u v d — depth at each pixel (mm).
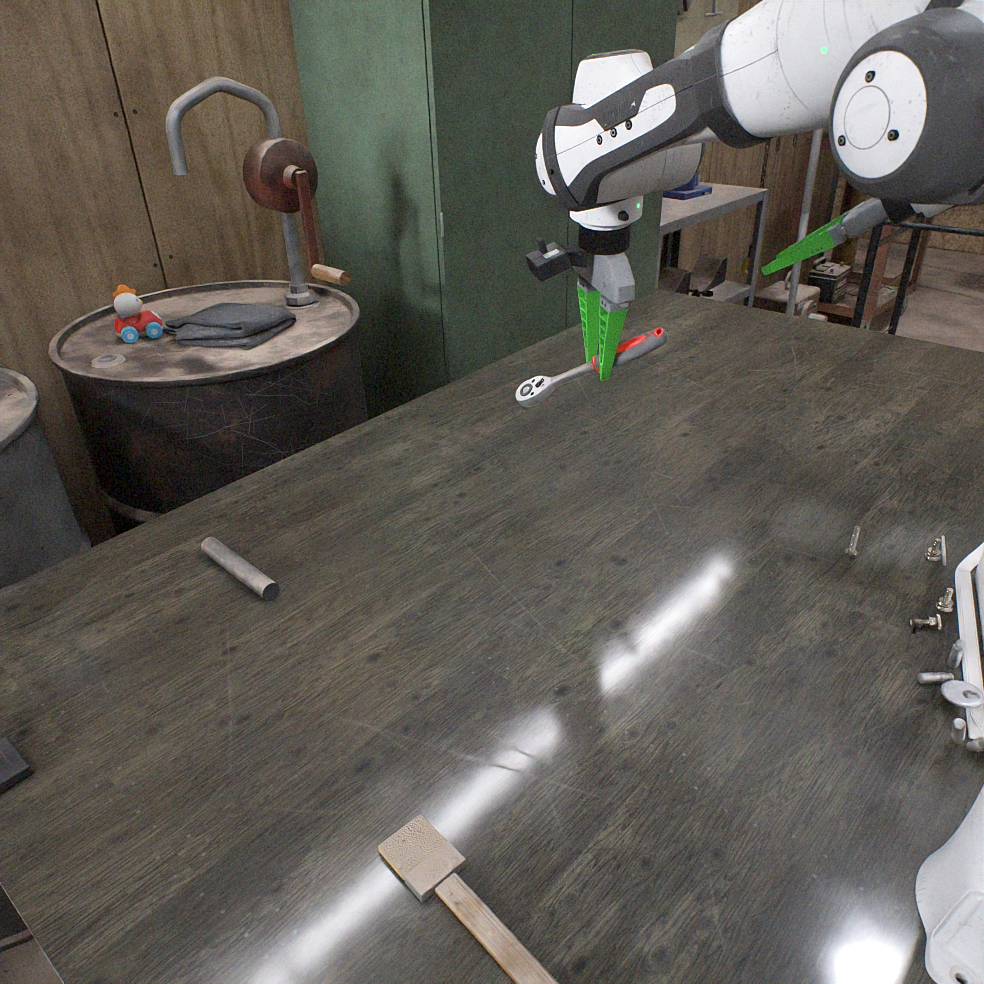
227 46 1701
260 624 981
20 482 1171
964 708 828
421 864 682
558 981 606
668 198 2811
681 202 2744
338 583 1048
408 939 638
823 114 590
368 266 1943
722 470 1273
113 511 1500
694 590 1011
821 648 912
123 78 1574
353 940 639
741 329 1833
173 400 1318
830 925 636
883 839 701
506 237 1873
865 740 796
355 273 1991
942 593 990
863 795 740
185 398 1318
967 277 4544
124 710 864
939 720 815
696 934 634
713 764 776
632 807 737
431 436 1411
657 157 788
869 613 962
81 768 797
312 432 1458
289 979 614
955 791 741
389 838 705
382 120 1706
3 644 965
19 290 1567
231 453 1385
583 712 840
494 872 686
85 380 1325
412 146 1674
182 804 756
